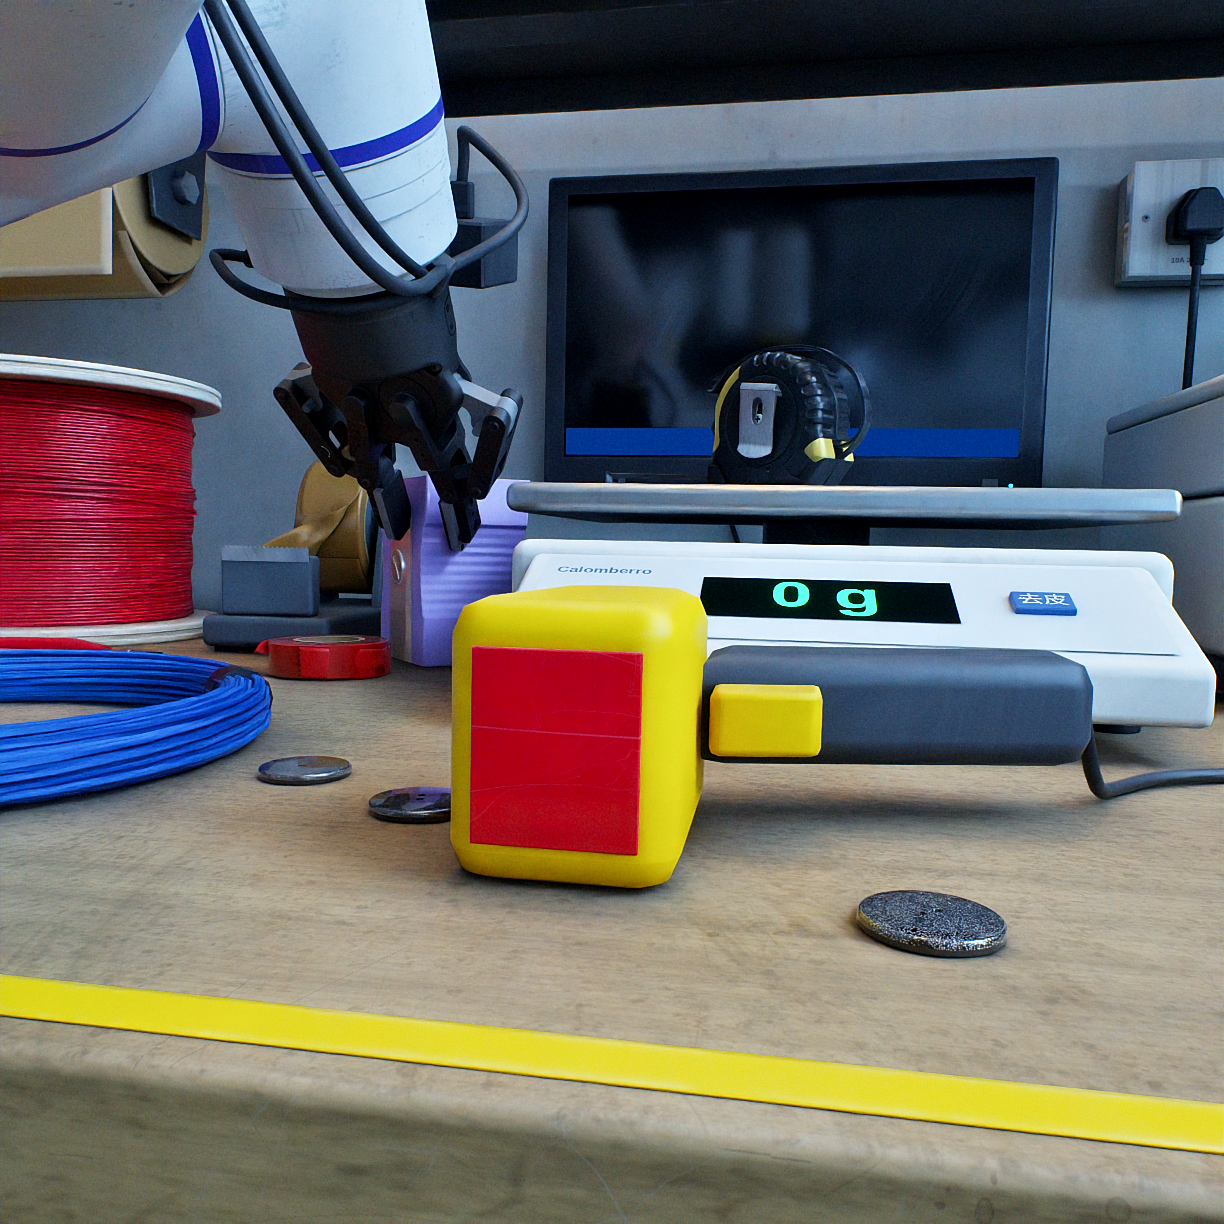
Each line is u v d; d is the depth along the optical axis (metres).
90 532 0.662
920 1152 0.125
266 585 0.626
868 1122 0.130
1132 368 0.818
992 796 0.305
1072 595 0.393
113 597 0.674
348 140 0.384
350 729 0.390
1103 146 0.809
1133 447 0.643
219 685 0.366
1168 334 0.811
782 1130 0.128
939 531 0.853
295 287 0.430
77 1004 0.157
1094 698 0.351
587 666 0.206
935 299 0.788
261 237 0.419
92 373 0.635
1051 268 0.773
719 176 0.809
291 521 0.953
